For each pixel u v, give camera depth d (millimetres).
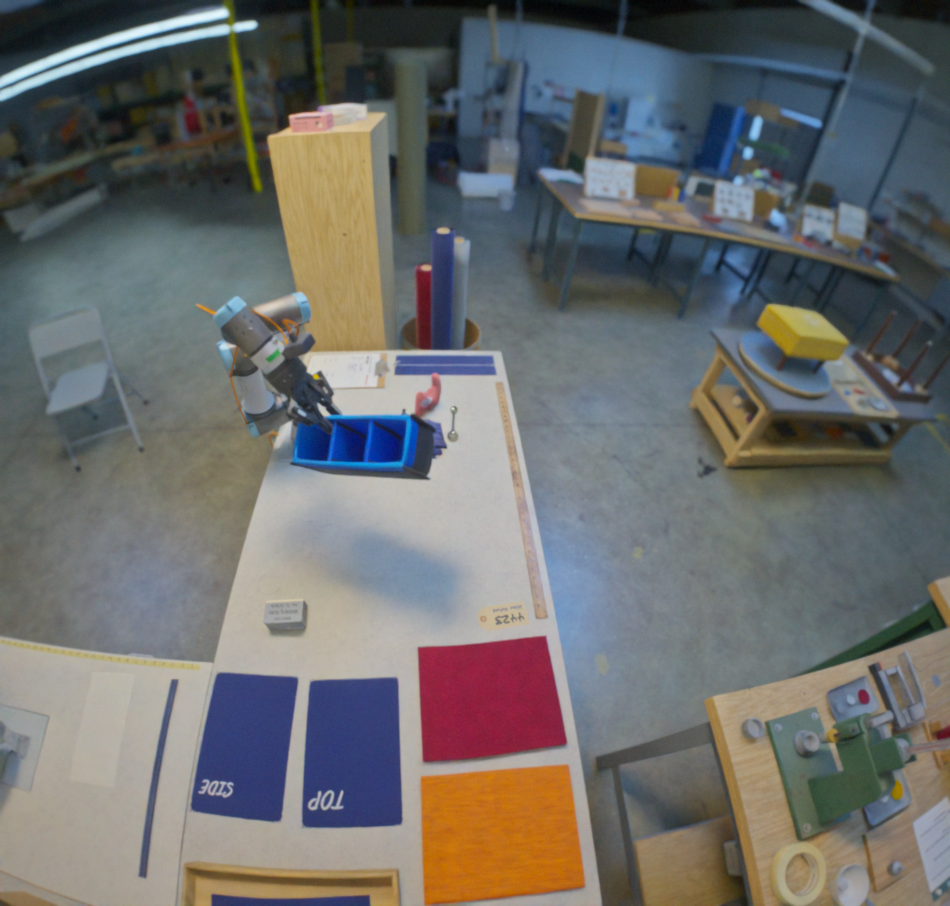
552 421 2593
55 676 780
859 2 4079
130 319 3298
